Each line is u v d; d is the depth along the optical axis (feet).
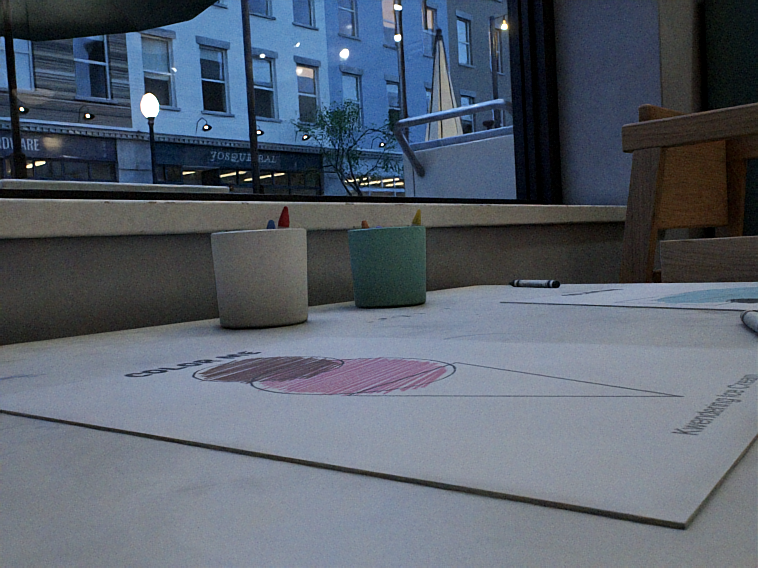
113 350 1.523
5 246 1.860
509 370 0.994
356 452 0.632
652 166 3.563
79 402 0.939
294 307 1.838
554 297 2.209
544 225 3.793
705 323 1.412
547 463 0.570
